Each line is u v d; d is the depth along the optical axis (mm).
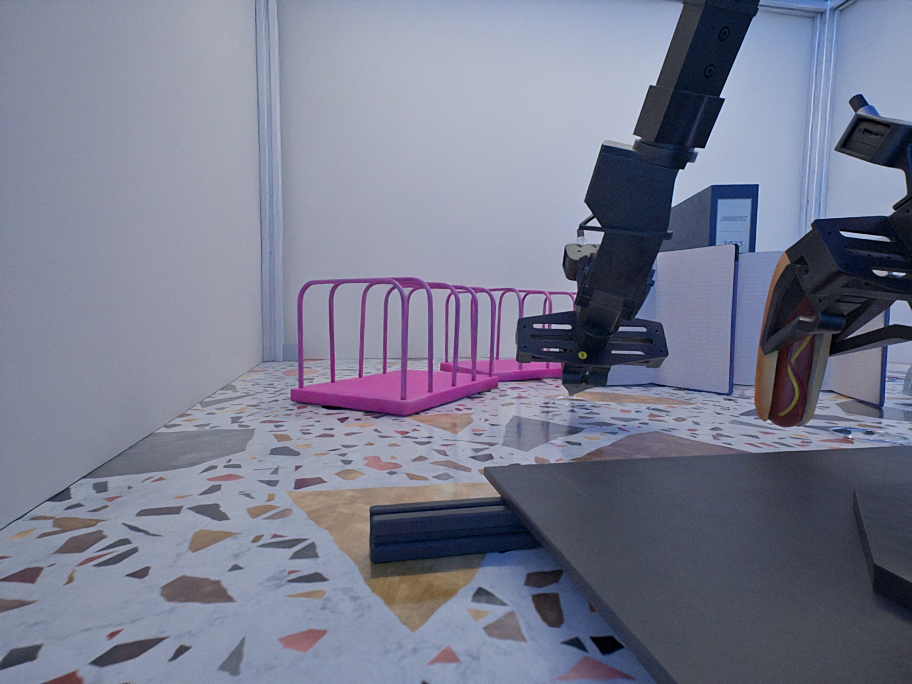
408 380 698
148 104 466
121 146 408
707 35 330
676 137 358
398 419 531
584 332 487
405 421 521
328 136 1133
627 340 530
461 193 1204
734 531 208
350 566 228
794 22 1359
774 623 148
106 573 223
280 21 1099
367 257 1167
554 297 1269
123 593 207
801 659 133
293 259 1134
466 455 401
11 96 277
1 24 271
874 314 394
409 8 1153
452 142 1192
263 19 1057
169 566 228
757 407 419
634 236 392
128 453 403
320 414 553
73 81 339
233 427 491
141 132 449
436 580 217
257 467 368
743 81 1340
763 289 781
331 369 672
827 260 309
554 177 1249
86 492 319
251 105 988
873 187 1253
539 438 457
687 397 687
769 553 190
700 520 218
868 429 499
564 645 176
